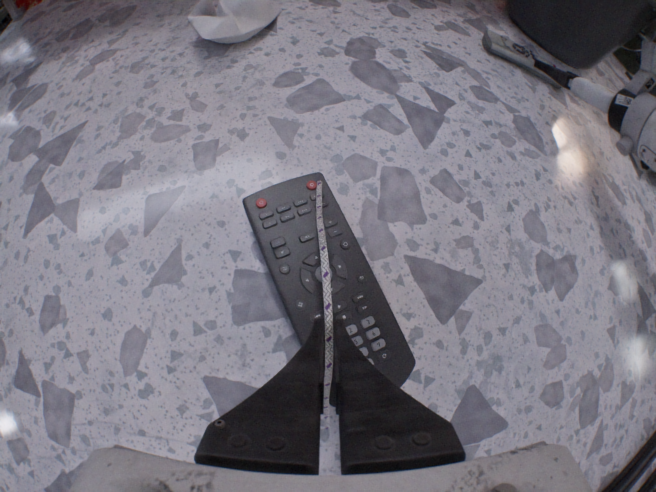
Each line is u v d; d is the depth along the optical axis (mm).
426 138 279
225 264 218
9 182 215
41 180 221
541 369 216
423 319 221
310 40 315
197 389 187
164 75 277
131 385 180
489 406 203
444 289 231
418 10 381
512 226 259
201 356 195
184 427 177
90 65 279
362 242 236
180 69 281
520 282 241
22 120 243
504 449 191
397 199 252
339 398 90
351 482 51
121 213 221
